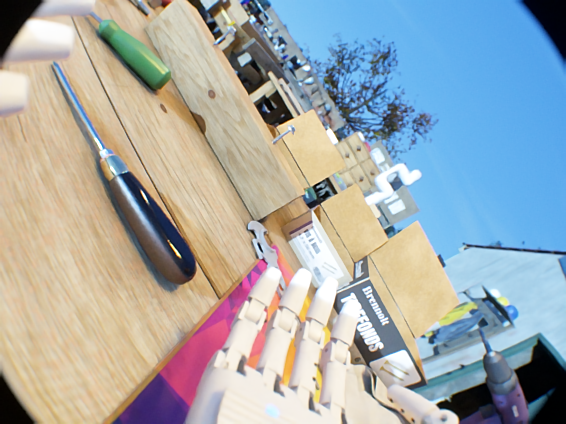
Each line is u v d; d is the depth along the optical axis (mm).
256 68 2644
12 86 56
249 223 384
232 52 1874
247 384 109
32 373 109
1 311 110
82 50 254
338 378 151
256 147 393
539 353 3042
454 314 3954
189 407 173
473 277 5094
